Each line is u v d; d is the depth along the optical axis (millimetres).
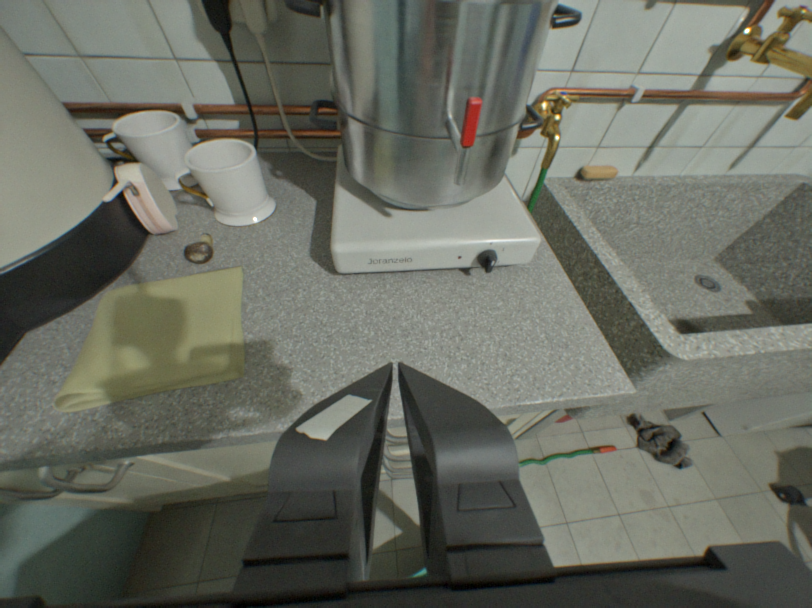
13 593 613
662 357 483
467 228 411
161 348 345
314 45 524
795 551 995
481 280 448
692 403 754
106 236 384
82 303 383
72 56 500
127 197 415
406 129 322
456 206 441
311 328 380
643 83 638
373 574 905
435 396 93
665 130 728
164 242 463
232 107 564
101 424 297
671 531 1011
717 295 984
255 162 457
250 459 584
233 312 381
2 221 296
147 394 317
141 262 434
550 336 392
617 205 844
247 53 522
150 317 367
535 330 396
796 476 1140
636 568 55
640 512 1041
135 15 470
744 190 857
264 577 50
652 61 607
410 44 265
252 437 308
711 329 893
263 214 506
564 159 758
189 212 512
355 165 398
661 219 909
